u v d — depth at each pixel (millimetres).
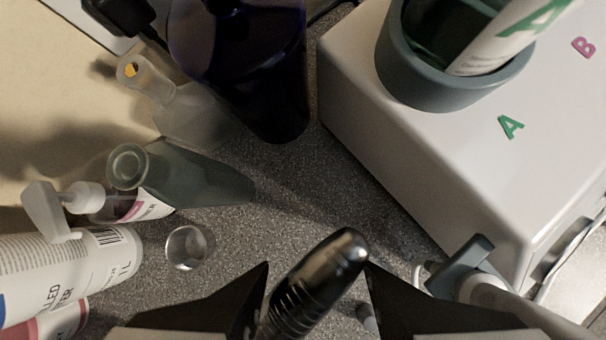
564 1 63
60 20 165
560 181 121
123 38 200
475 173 127
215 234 304
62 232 154
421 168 157
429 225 232
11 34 150
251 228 300
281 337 100
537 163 124
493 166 127
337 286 97
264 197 305
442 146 132
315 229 291
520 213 121
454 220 172
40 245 199
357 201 291
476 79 104
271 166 311
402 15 136
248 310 84
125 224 316
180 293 296
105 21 180
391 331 76
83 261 227
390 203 286
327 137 309
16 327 234
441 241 236
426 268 207
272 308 103
